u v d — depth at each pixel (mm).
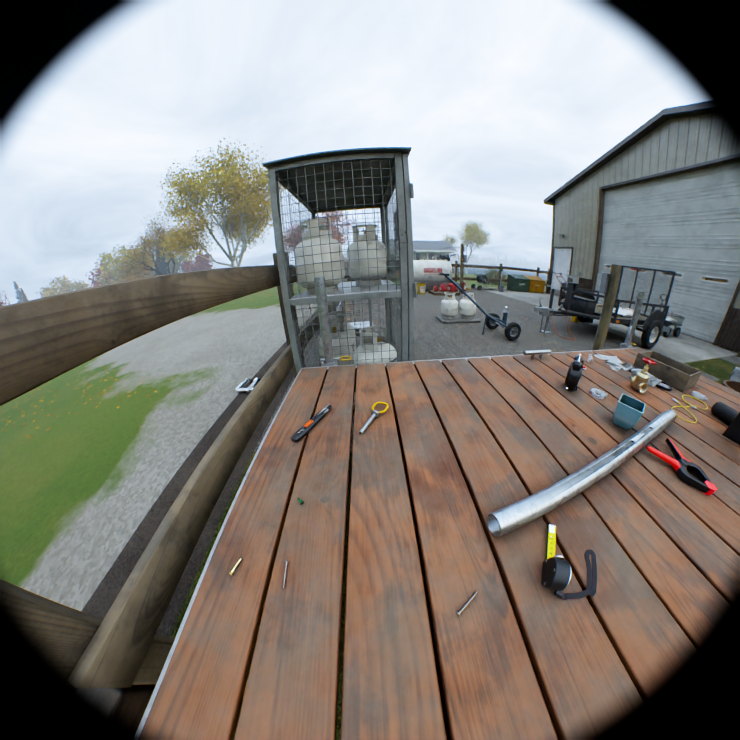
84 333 244
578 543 249
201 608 205
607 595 158
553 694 87
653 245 3210
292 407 764
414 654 168
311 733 88
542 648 136
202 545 688
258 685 127
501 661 138
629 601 136
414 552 315
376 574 285
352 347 1860
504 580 245
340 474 495
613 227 4316
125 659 139
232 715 92
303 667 155
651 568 156
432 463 504
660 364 625
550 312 2795
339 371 1003
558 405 628
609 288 1756
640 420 464
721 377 1158
